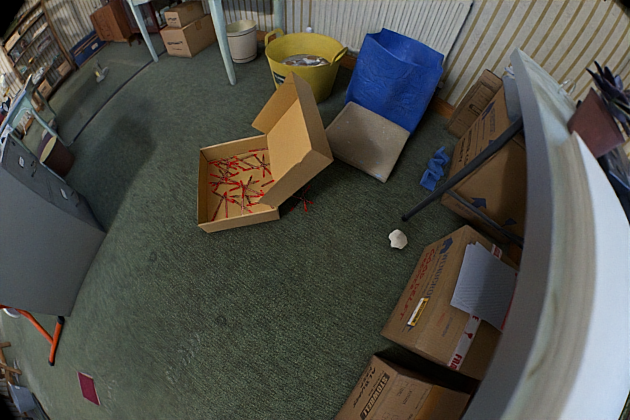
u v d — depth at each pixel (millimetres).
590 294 61
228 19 1270
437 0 617
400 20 814
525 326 92
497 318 507
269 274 813
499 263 558
